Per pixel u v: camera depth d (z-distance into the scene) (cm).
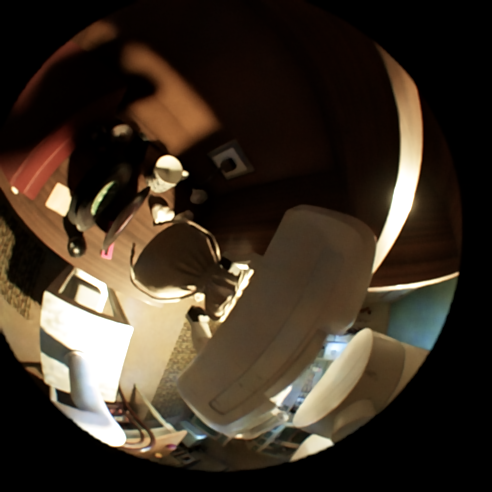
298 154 30.4
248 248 32.5
